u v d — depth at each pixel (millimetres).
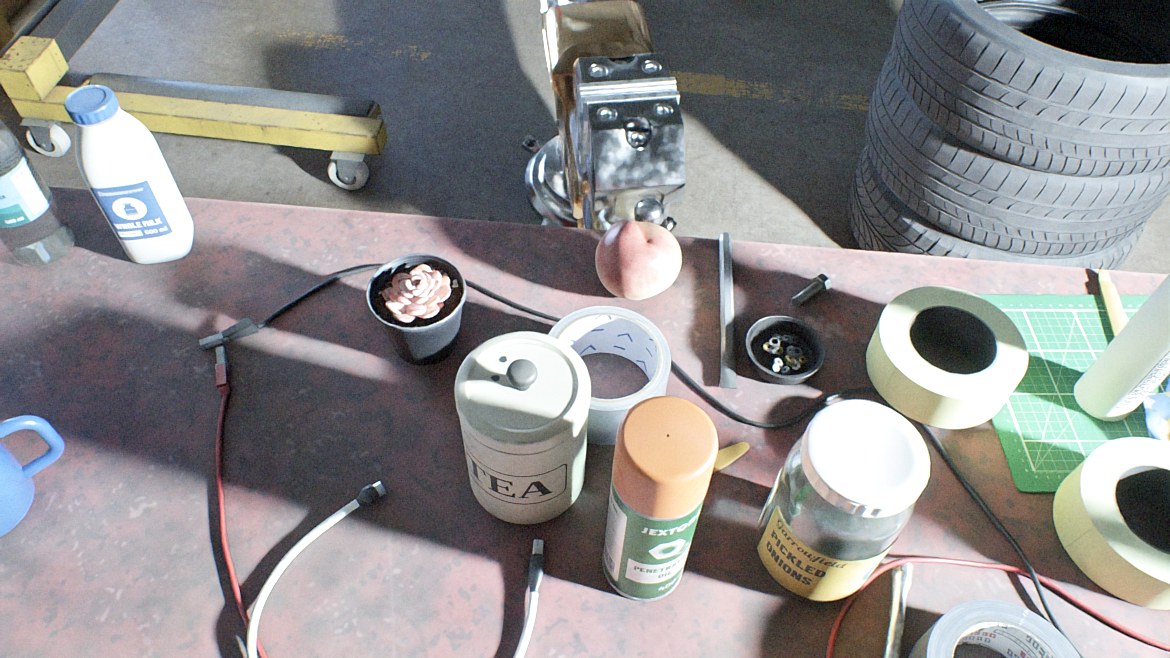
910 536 716
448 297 789
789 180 2264
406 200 2210
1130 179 1645
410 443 767
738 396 800
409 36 2651
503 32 2667
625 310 789
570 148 1928
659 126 1564
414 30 2671
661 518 565
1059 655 610
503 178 2262
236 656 653
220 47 2611
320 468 752
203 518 722
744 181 2261
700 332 846
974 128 1637
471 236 923
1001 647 651
